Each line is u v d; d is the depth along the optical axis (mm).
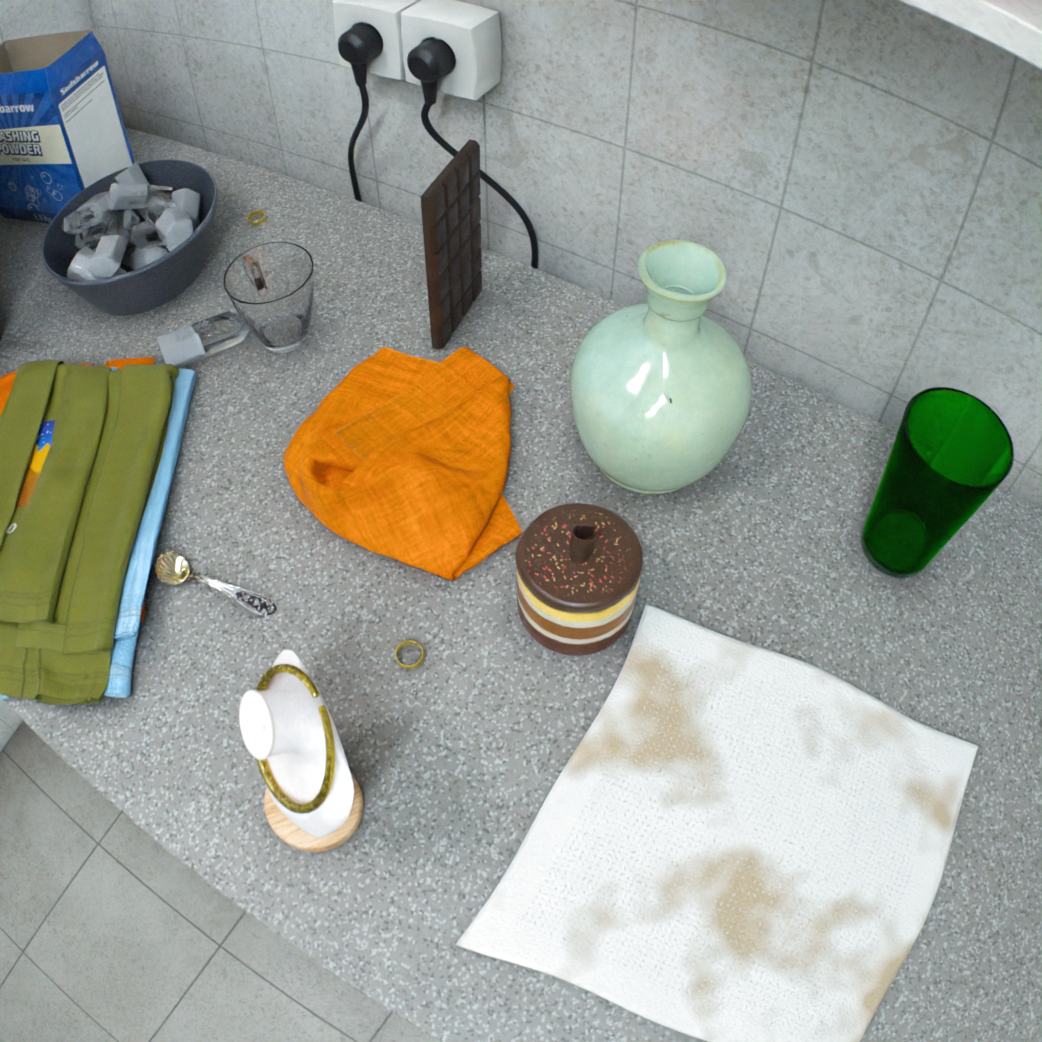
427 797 601
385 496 697
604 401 651
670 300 583
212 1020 1263
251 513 725
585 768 608
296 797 496
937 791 590
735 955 535
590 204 844
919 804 587
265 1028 1264
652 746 617
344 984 1317
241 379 804
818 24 570
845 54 578
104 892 1376
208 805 593
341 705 637
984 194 597
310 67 886
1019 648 655
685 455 656
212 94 1003
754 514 725
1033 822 574
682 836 582
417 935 548
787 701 634
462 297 819
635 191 802
